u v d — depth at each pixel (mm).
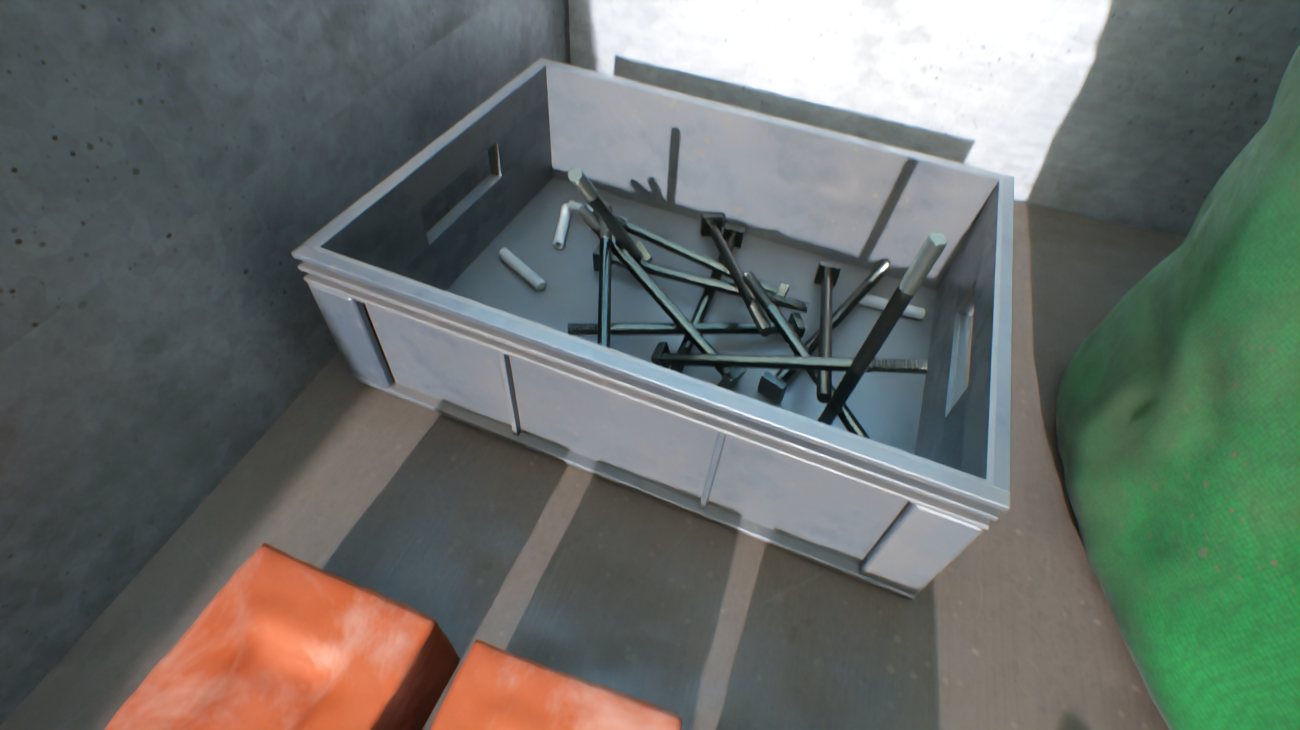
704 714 321
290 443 410
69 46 250
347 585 289
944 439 367
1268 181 289
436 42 474
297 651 273
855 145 475
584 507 393
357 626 277
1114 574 352
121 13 264
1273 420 271
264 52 335
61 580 308
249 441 403
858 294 497
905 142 659
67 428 291
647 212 583
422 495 392
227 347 366
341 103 399
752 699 327
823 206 521
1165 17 519
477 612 347
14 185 245
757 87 666
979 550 391
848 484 318
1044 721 329
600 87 523
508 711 259
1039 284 569
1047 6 539
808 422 297
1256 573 273
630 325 452
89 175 270
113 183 280
